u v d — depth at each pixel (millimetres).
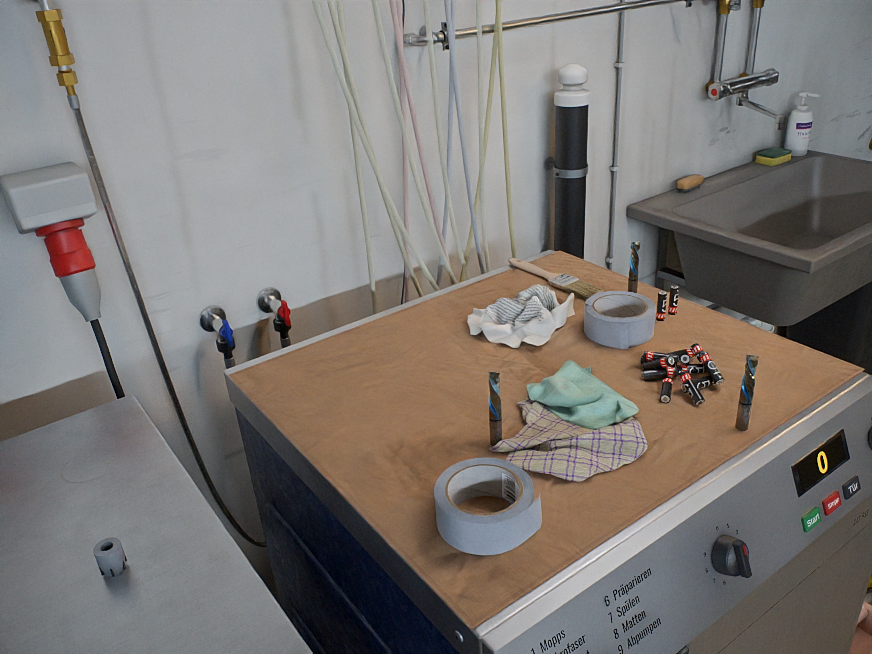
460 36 1482
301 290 1563
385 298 1700
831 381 1047
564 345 1183
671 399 1034
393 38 1484
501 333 1212
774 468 914
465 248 1789
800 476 937
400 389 1102
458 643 759
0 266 1215
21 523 899
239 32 1307
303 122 1435
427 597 787
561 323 1231
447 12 1413
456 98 1499
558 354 1160
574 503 864
